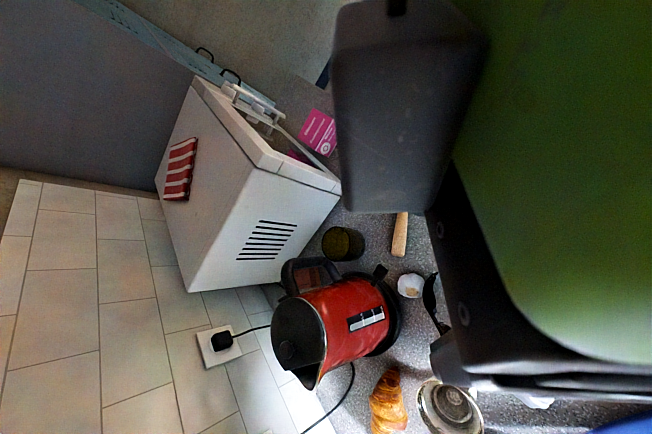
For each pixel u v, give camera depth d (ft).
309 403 1.818
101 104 2.046
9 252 1.498
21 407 1.061
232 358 1.731
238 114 1.705
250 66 5.157
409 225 1.591
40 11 1.587
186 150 1.868
